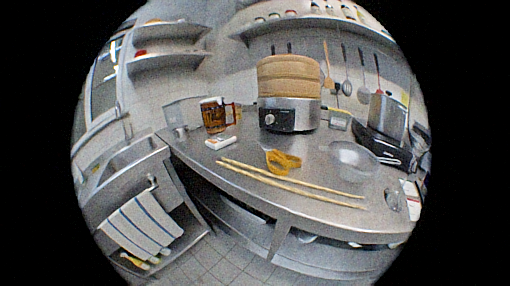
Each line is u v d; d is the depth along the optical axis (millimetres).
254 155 269
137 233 201
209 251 657
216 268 519
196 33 590
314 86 300
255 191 170
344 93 412
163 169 384
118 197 190
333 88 439
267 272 492
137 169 277
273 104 349
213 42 761
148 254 208
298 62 258
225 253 656
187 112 477
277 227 229
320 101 334
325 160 223
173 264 447
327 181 167
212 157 274
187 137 421
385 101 147
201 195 653
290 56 253
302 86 294
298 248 331
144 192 262
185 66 780
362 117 429
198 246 685
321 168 201
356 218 89
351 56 297
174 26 342
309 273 333
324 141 313
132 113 521
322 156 239
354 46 239
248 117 688
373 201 96
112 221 105
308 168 207
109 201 142
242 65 750
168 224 340
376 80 257
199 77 955
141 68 405
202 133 469
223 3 407
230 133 430
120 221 143
